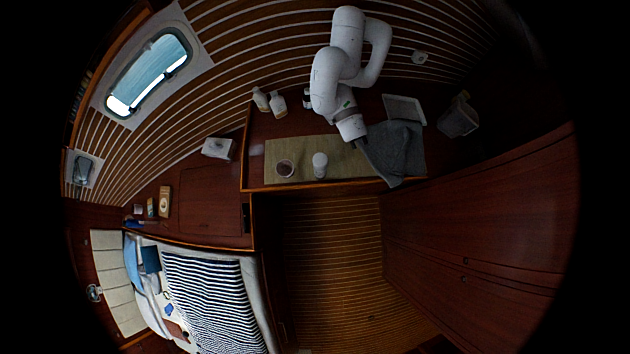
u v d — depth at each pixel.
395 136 0.683
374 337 1.127
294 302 1.235
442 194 0.574
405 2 0.245
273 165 0.656
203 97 0.518
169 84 0.338
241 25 0.295
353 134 0.362
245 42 0.372
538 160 0.104
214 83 0.483
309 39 0.449
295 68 0.599
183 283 0.633
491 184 0.301
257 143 0.677
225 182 0.804
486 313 0.183
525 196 0.159
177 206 0.771
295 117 0.702
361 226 1.384
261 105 0.652
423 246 0.704
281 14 0.308
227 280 0.651
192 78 0.395
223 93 0.563
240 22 0.280
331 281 1.284
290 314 1.080
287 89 0.723
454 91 0.788
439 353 0.690
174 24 0.138
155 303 0.611
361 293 1.256
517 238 0.171
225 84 0.521
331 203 1.423
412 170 0.652
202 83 0.449
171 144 0.654
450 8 0.184
